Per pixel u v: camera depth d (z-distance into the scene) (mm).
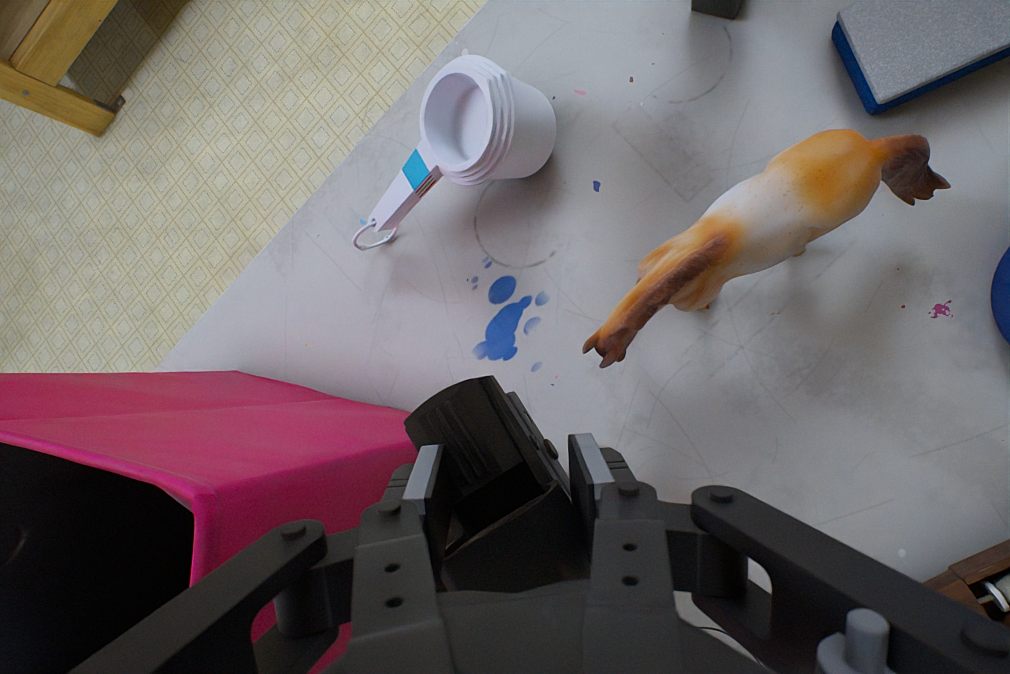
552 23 446
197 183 1492
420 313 475
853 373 379
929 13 345
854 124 382
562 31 443
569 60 441
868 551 374
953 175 364
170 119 1524
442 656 64
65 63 1401
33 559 385
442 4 1291
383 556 91
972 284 360
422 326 474
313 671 262
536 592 90
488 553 135
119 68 1583
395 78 1323
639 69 425
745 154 402
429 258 473
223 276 1459
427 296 473
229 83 1467
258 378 515
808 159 275
